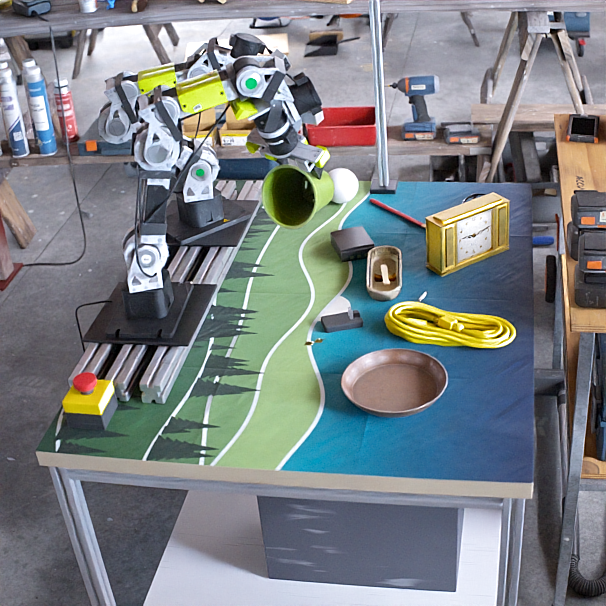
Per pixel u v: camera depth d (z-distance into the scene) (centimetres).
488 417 162.5
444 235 196.8
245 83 166.9
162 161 171.2
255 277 206.6
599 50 544.6
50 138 361.9
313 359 180.5
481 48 557.5
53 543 253.1
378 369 175.3
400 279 195.4
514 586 161.8
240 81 166.7
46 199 432.4
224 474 158.7
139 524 257.4
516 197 227.8
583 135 241.4
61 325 343.2
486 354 177.3
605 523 242.8
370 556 198.4
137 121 201.9
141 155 171.2
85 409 166.1
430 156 413.6
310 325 189.9
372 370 175.2
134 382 176.9
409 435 160.5
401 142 345.5
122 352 180.0
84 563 179.2
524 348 177.8
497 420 161.6
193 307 189.8
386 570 199.7
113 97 198.8
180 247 211.7
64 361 324.3
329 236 218.9
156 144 169.5
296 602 201.3
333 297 197.6
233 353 184.1
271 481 157.6
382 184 235.2
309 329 188.8
